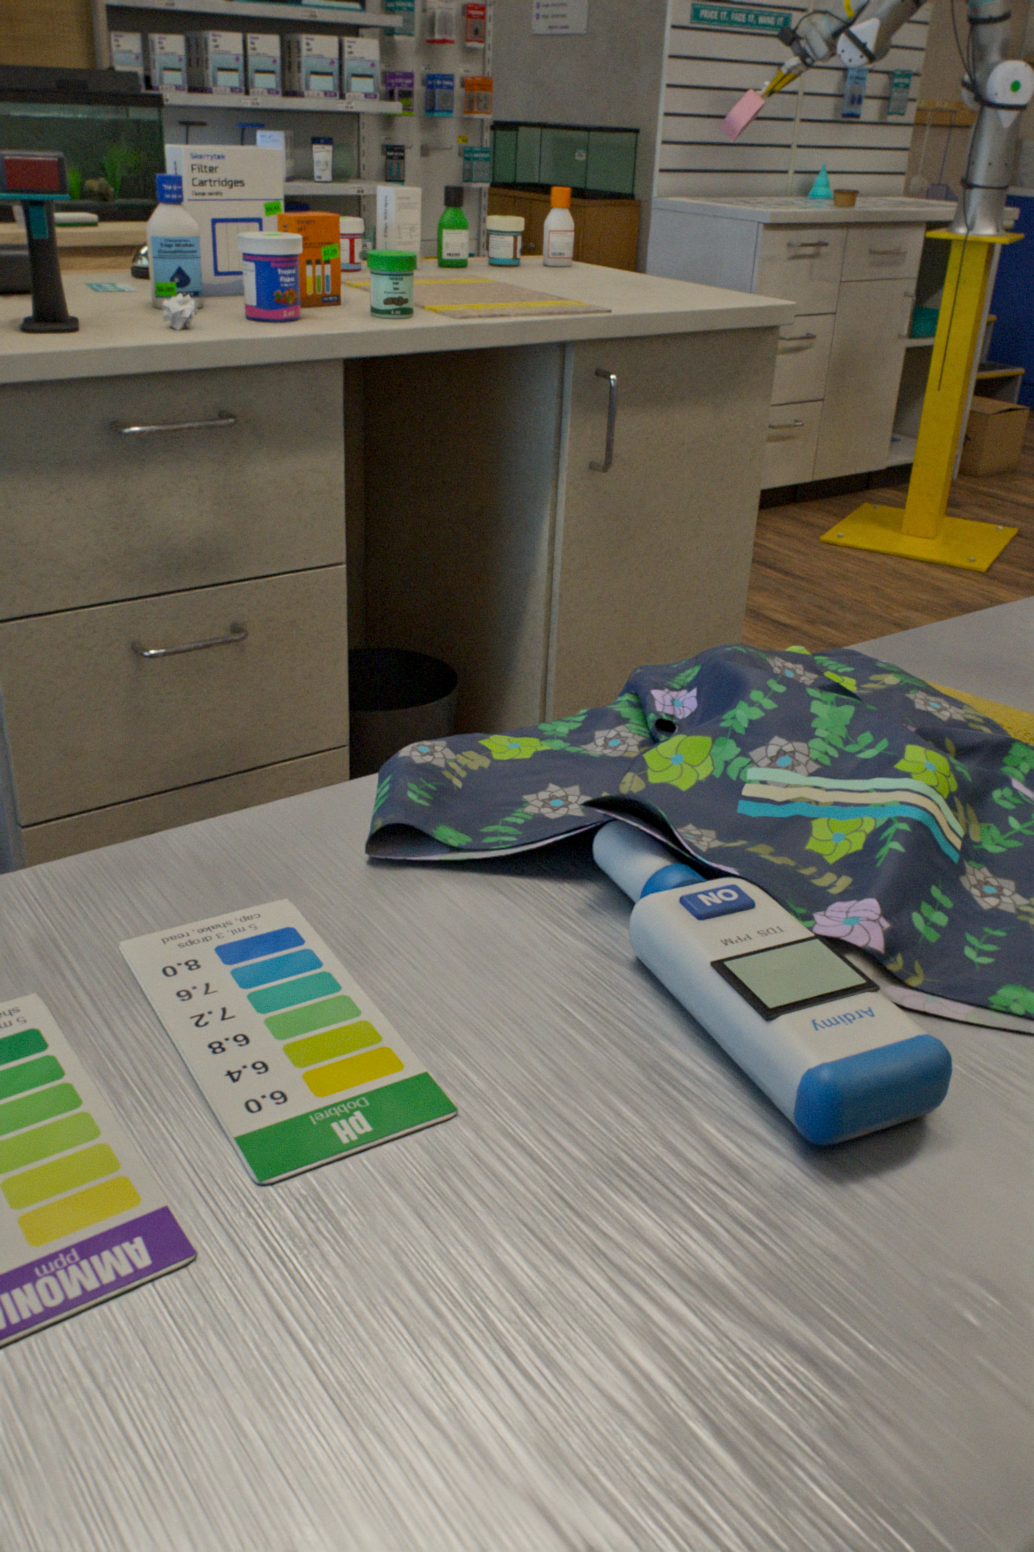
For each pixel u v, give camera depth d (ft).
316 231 5.558
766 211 12.366
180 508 5.135
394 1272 1.052
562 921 1.512
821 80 14.123
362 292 6.166
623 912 1.534
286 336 5.031
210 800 5.730
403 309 5.468
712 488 6.782
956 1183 1.166
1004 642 2.383
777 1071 1.209
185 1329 0.995
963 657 2.308
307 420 5.307
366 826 1.688
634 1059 1.299
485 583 6.879
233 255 5.808
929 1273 1.074
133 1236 1.067
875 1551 0.864
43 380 4.576
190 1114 1.203
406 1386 0.960
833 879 1.549
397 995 1.375
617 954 1.458
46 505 4.827
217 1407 0.938
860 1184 1.160
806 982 1.284
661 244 13.547
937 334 12.613
